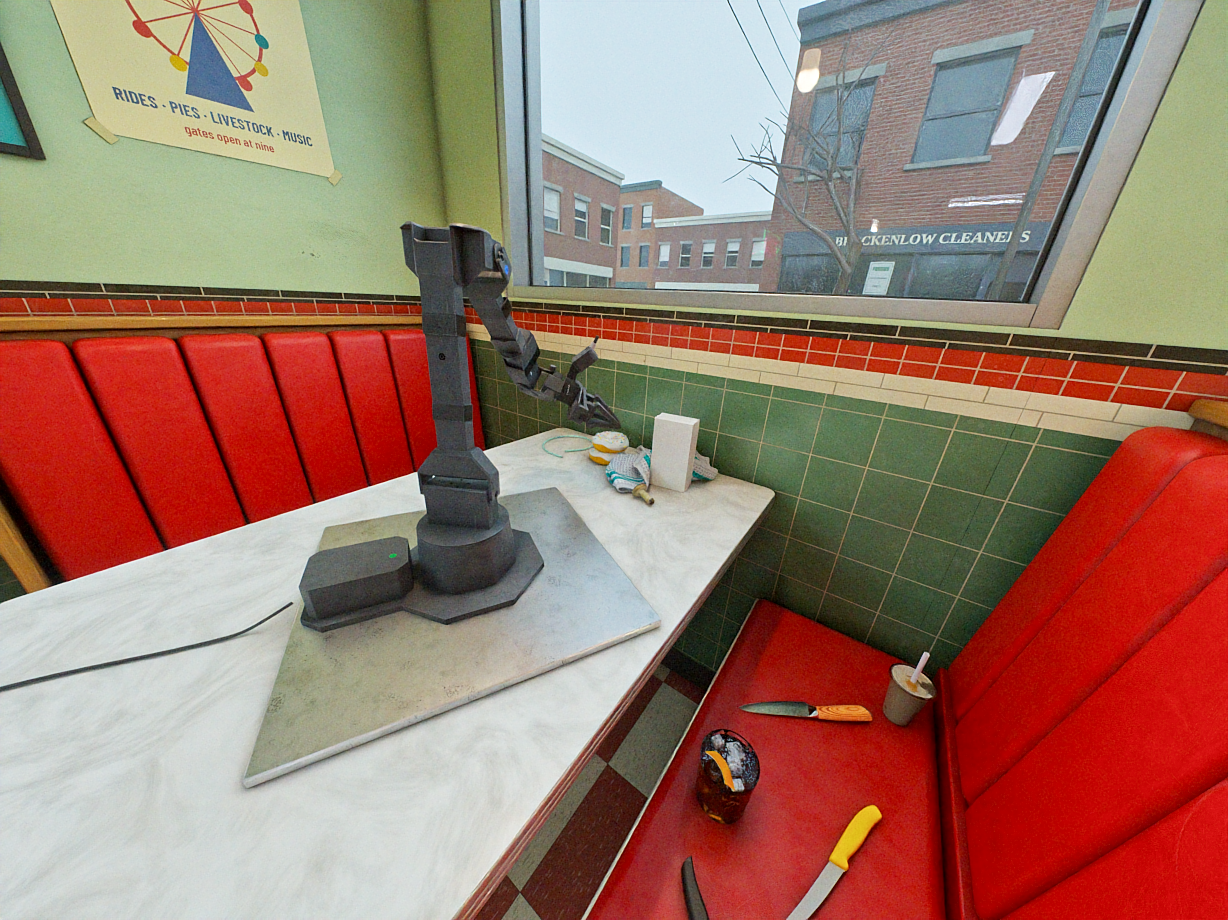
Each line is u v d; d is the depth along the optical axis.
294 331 1.020
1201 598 0.344
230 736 0.343
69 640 0.422
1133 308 0.518
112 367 0.751
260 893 0.253
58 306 0.742
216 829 0.282
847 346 0.729
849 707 0.685
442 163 1.241
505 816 0.301
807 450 0.826
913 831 0.536
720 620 1.100
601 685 0.411
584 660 0.439
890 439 0.731
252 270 0.958
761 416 0.864
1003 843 0.441
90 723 0.344
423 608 0.472
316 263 1.058
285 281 1.015
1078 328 0.553
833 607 0.891
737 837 0.522
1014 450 0.631
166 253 0.838
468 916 0.261
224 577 0.530
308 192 1.004
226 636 0.435
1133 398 0.539
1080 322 0.550
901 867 0.499
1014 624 0.605
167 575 0.526
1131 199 0.493
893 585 0.801
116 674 0.389
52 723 0.341
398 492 0.784
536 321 1.192
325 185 1.029
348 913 0.248
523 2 0.999
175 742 0.335
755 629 0.872
